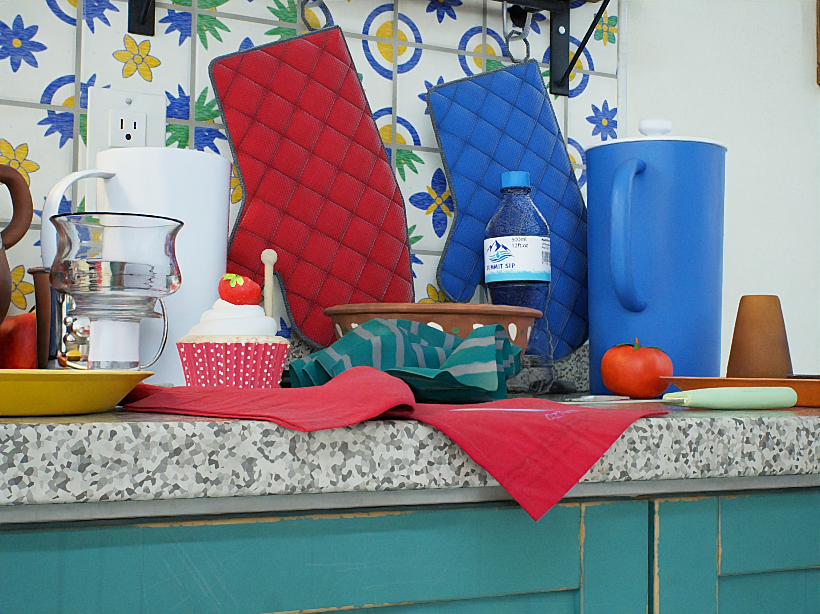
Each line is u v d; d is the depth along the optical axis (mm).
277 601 526
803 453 636
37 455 451
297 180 1096
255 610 521
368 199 1128
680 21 1426
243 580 519
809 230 1513
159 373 885
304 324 1101
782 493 669
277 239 1087
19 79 1061
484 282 1194
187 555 508
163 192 888
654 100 1403
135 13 1109
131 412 571
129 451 468
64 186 864
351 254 1119
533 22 1322
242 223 1076
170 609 504
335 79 1114
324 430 507
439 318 929
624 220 1034
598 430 559
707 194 1090
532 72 1225
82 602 487
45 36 1073
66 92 1080
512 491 515
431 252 1251
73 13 1086
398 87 1240
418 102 1250
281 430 498
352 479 512
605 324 1103
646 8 1402
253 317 747
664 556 628
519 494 516
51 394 502
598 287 1112
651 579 627
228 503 538
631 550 618
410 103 1246
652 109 1401
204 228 904
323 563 537
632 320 1083
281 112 1088
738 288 1453
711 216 1094
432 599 563
